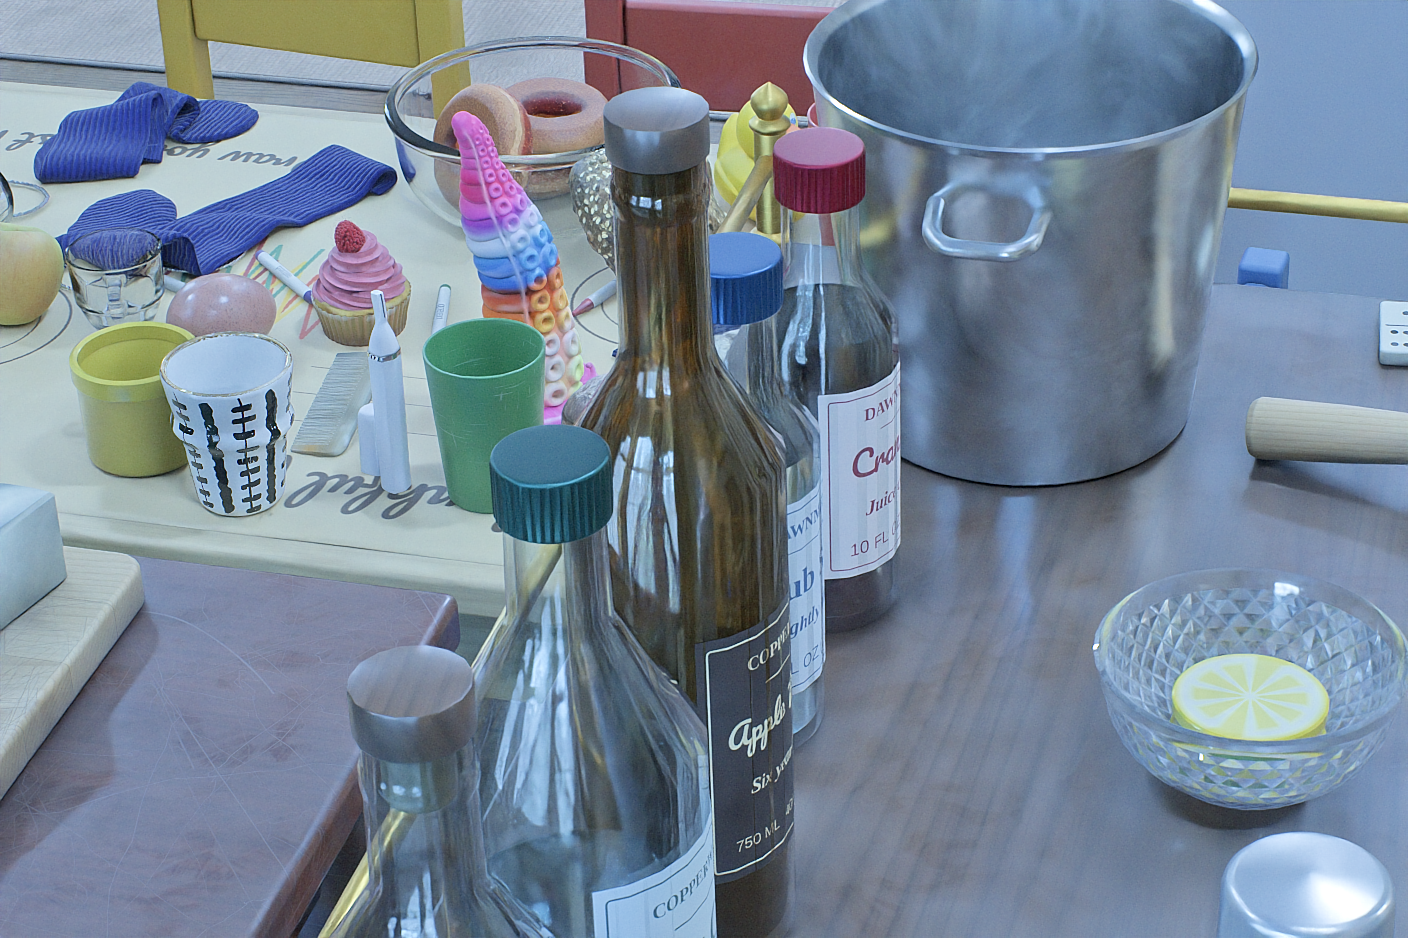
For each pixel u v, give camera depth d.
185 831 1.313
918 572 1.381
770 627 1.106
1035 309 1.376
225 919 1.266
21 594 1.407
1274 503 1.418
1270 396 1.494
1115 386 1.408
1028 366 1.394
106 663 1.415
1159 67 1.475
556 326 2.095
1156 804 1.242
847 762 1.271
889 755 1.274
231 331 2.044
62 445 2.121
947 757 1.271
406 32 2.719
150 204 2.387
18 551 1.398
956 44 1.495
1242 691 1.250
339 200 2.392
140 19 3.977
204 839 1.309
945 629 1.345
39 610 1.415
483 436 1.999
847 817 1.242
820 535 1.245
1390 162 2.773
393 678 0.862
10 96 2.574
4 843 1.311
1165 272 1.386
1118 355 1.398
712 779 1.120
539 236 2.063
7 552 1.392
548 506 0.950
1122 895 1.197
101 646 1.410
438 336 2.025
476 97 2.322
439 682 0.859
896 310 1.406
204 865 1.295
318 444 2.107
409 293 2.221
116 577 1.435
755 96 1.605
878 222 1.386
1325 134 2.790
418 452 2.100
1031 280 1.367
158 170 2.455
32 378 2.196
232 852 1.301
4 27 3.969
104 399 2.050
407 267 2.312
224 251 2.321
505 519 0.959
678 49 2.625
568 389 2.117
